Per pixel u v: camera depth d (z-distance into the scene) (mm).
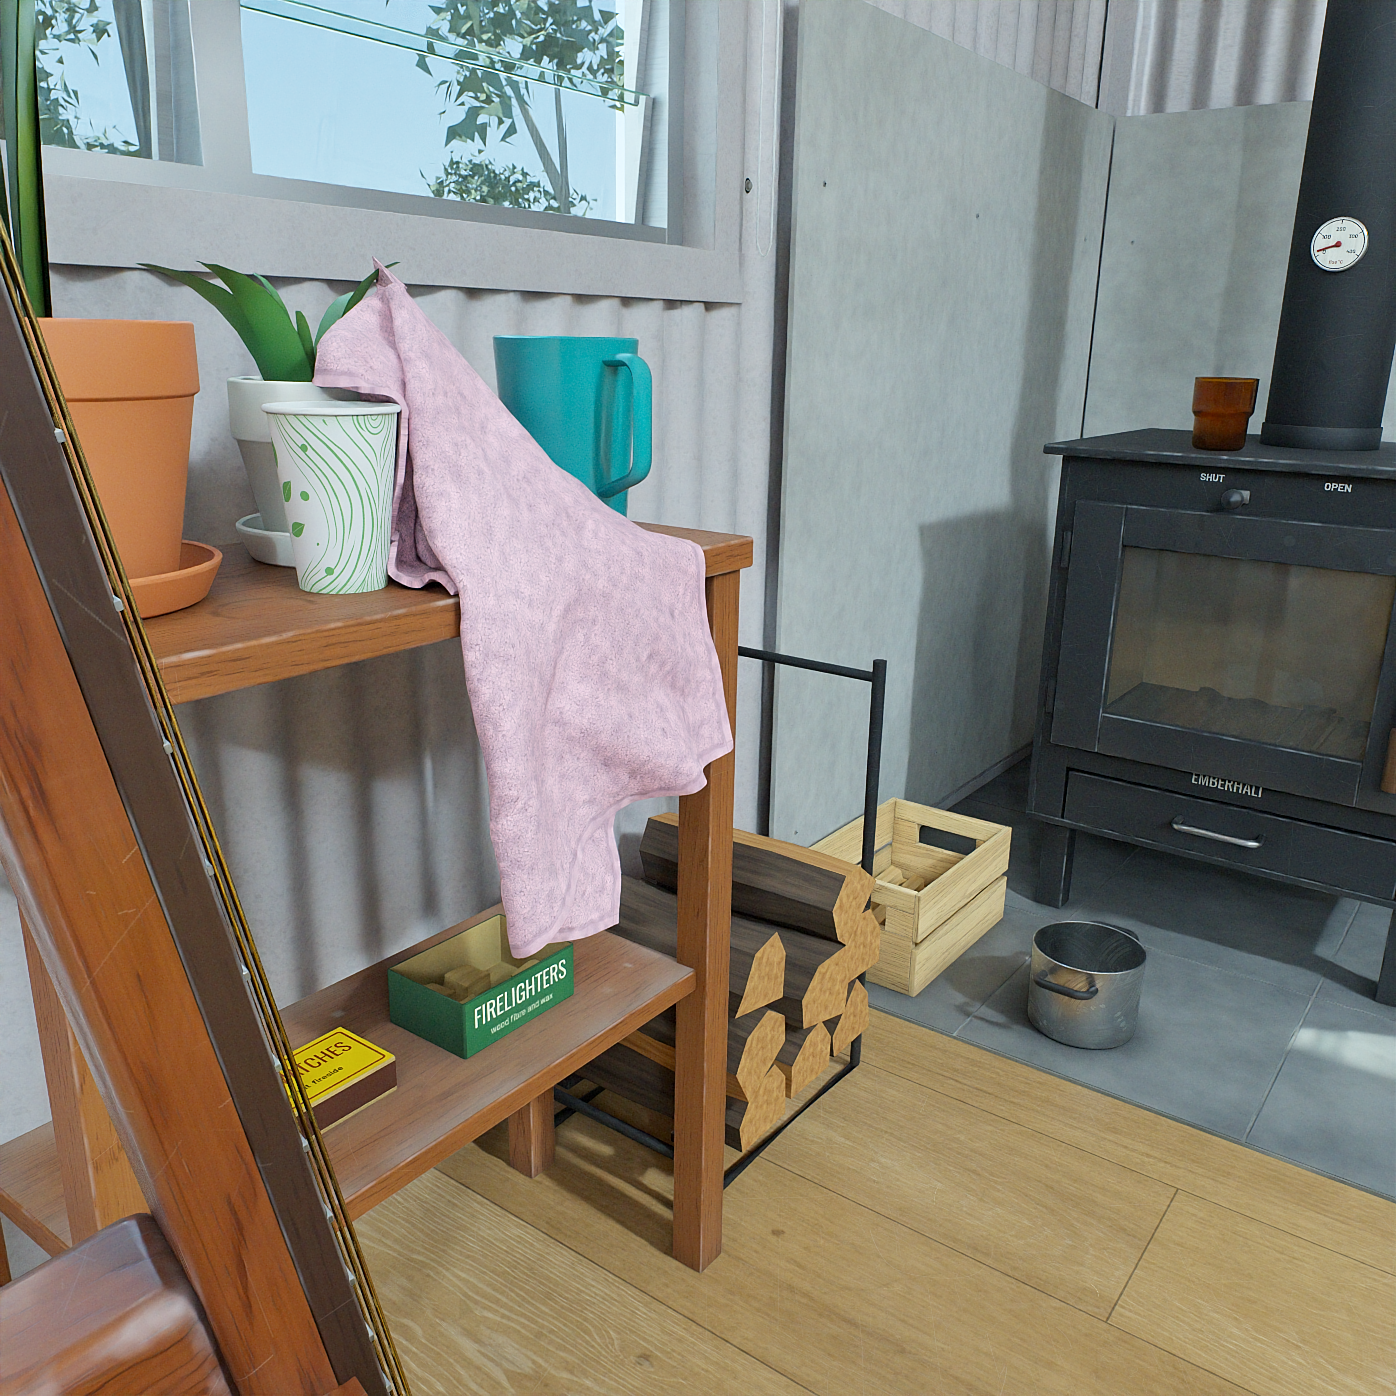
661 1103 1244
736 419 1513
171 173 930
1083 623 1705
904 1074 1467
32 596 197
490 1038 941
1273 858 1647
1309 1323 1104
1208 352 2245
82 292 866
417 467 744
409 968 977
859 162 1573
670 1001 1038
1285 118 2090
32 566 195
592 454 909
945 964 1699
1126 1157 1325
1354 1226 1228
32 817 207
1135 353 2322
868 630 1837
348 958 1170
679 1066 1101
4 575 194
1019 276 2040
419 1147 824
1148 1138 1357
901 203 1679
